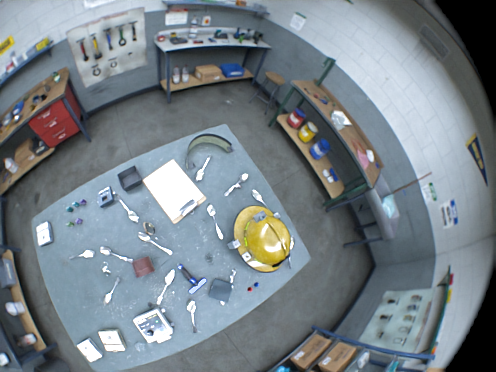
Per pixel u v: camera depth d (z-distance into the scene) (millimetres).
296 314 1485
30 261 1068
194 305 696
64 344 812
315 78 1713
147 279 708
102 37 1047
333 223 2008
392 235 1108
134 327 596
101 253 700
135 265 639
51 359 545
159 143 1953
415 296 634
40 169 1495
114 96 1948
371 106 1225
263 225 673
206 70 2139
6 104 655
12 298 646
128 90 2014
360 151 1398
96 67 1350
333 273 1738
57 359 614
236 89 2622
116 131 1914
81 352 429
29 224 1220
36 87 906
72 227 703
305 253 896
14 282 711
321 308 1539
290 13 1299
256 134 2283
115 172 867
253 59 2464
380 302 1108
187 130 2093
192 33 1524
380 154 1376
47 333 775
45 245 614
